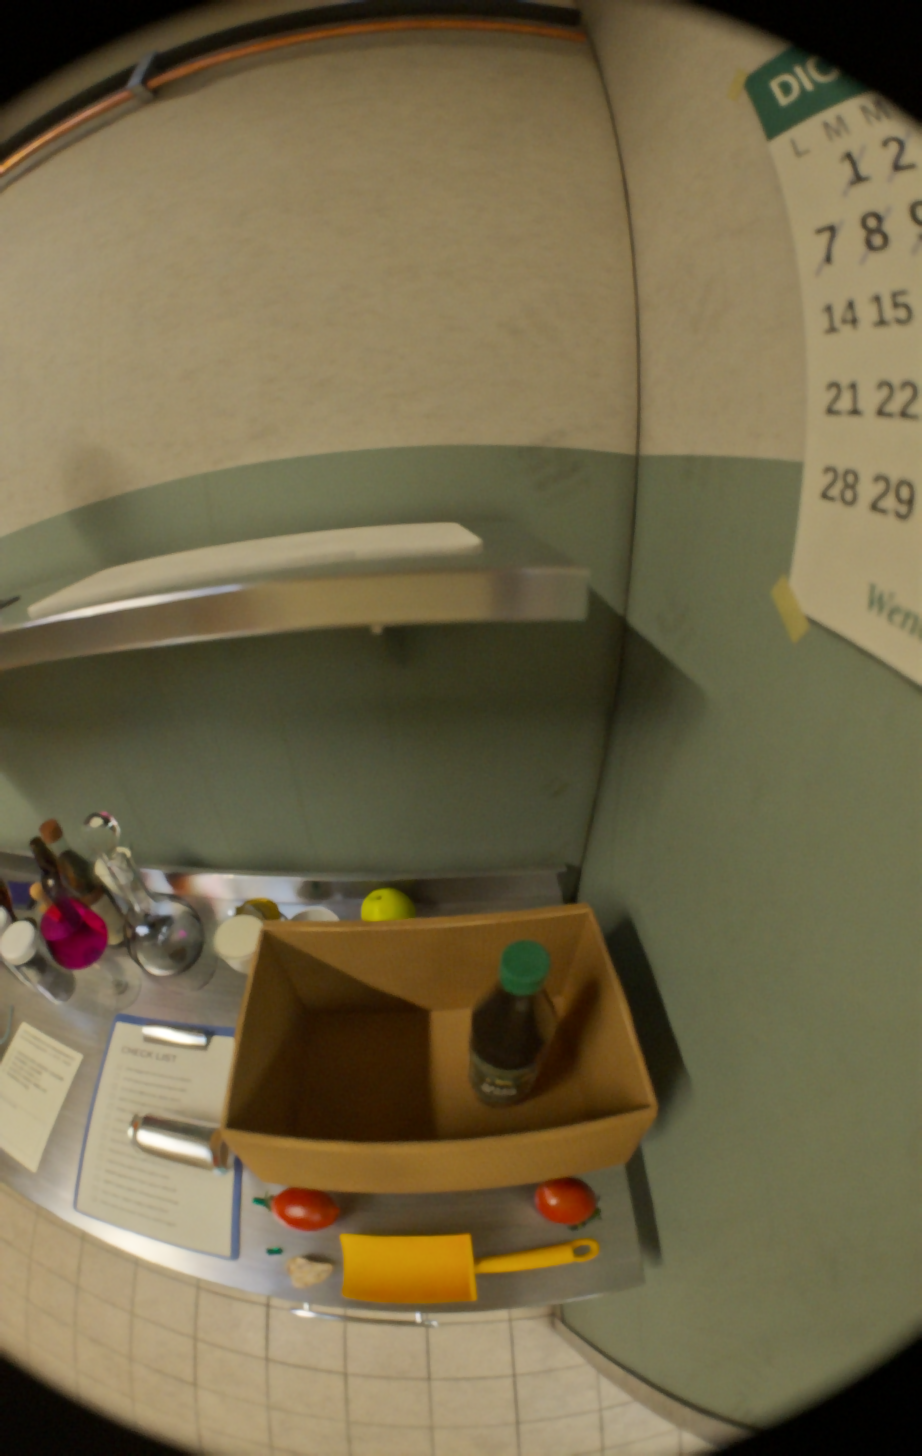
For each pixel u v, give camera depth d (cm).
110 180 16.1
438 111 17.8
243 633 24.3
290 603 23.6
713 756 34.2
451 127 19.6
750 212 12.7
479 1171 26.3
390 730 57.7
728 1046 27.5
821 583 19.9
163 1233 23.2
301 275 30.3
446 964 47.5
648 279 28.8
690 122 9.7
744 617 28.7
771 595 25.3
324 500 43.4
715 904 32.9
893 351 9.5
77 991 49.8
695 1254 20.0
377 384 37.5
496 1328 45.1
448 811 64.6
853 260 8.2
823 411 16.0
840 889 19.2
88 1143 30.1
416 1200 32.4
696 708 36.7
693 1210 23.8
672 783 41.6
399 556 26.7
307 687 54.3
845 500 16.6
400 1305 20.8
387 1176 26.1
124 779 60.5
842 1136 12.9
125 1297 33.1
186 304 30.1
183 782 60.9
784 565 23.5
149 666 51.6
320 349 35.1
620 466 42.2
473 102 16.8
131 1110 36.2
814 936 20.8
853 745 19.0
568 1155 26.4
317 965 46.6
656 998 41.9
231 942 45.3
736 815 30.7
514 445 41.2
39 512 39.6
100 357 31.3
